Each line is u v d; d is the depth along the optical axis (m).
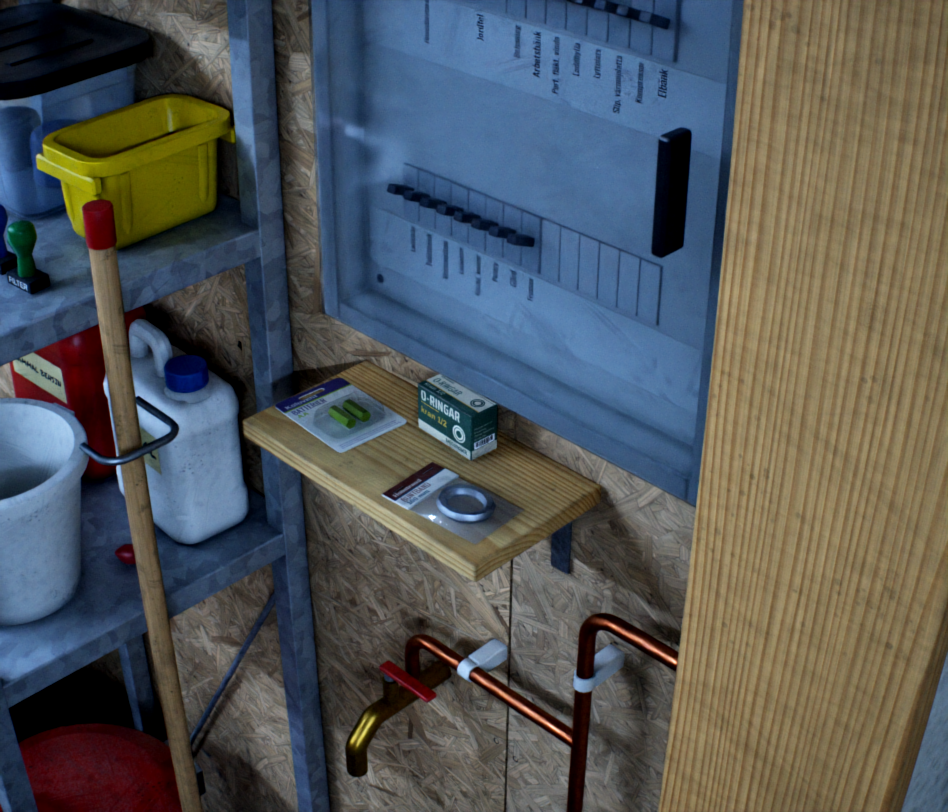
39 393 1.611
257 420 1.271
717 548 0.658
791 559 0.627
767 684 0.668
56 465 1.457
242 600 1.753
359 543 1.501
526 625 1.345
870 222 0.530
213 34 1.342
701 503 0.654
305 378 1.454
